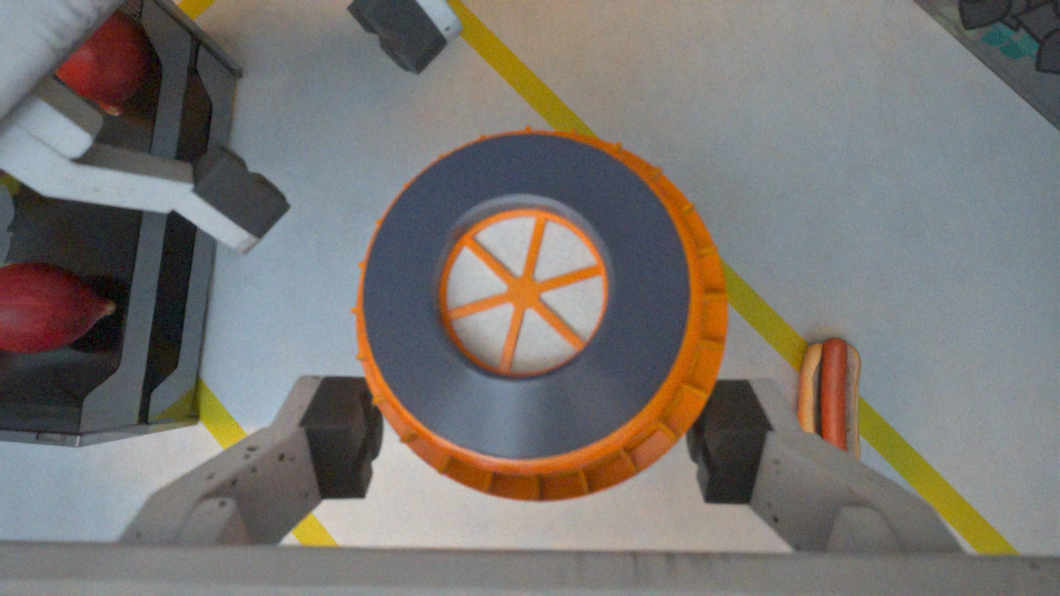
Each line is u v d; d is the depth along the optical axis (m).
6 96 0.094
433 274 0.090
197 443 0.557
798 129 0.568
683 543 0.528
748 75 0.576
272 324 0.568
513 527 0.536
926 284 0.545
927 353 0.538
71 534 0.552
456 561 0.069
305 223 0.578
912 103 0.566
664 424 0.099
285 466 0.101
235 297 0.572
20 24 0.091
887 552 0.078
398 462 0.547
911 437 0.530
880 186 0.558
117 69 0.463
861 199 0.557
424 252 0.091
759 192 0.562
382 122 0.586
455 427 0.087
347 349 0.562
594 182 0.090
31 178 0.105
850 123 0.566
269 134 0.590
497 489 0.105
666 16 0.587
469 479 0.106
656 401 0.086
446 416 0.088
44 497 0.558
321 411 0.107
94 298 0.468
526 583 0.066
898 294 0.545
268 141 0.589
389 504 0.543
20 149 0.102
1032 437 0.526
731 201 0.562
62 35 0.094
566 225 0.094
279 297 0.570
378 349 0.091
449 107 0.585
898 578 0.066
